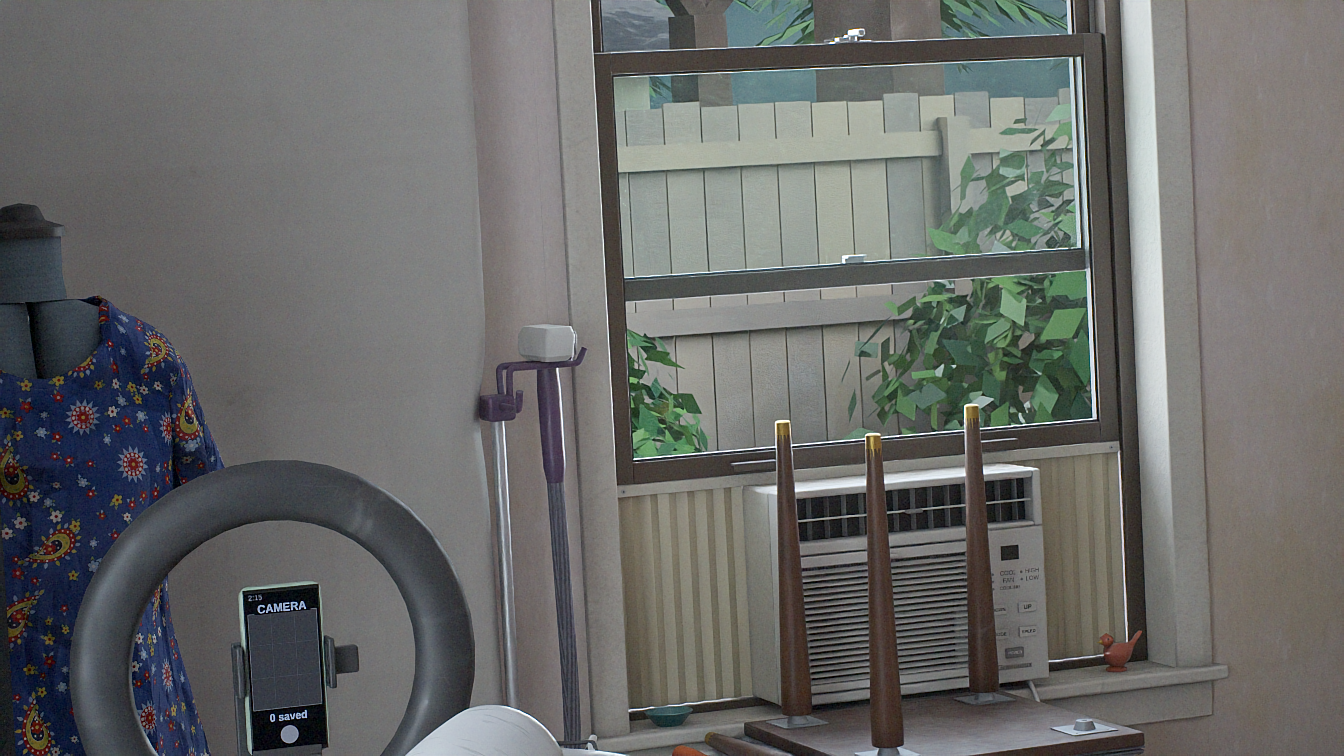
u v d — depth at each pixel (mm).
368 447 4335
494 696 4437
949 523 4800
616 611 4630
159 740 3823
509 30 4542
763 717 4718
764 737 4562
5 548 3733
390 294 4336
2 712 3053
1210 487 4978
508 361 4565
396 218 4338
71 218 4209
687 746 4676
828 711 4740
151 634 3827
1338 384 5051
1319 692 5065
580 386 4589
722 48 4759
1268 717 5034
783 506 4564
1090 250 4996
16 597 3735
